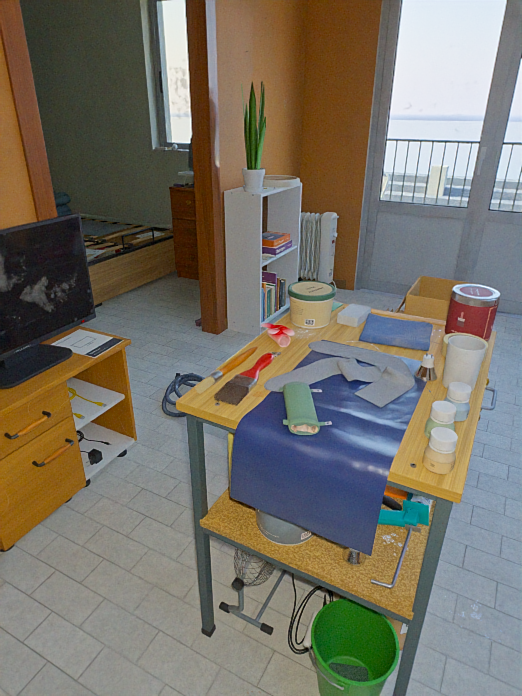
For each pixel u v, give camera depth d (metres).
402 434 0.854
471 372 0.959
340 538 0.847
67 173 4.719
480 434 2.096
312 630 1.105
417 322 1.284
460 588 1.418
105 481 1.817
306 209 3.690
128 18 3.773
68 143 4.563
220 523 1.082
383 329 1.245
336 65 3.197
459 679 1.190
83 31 4.011
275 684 1.177
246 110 2.582
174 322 3.183
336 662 1.220
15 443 1.401
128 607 1.357
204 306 2.968
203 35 2.310
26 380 1.464
